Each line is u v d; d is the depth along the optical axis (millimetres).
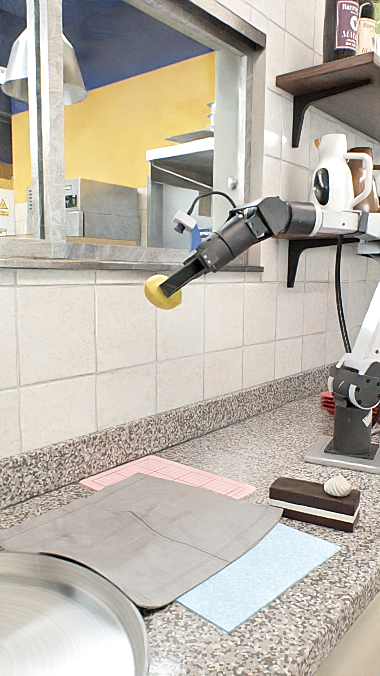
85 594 574
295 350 1482
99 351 925
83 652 486
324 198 1247
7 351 786
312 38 1403
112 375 954
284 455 1021
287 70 1320
